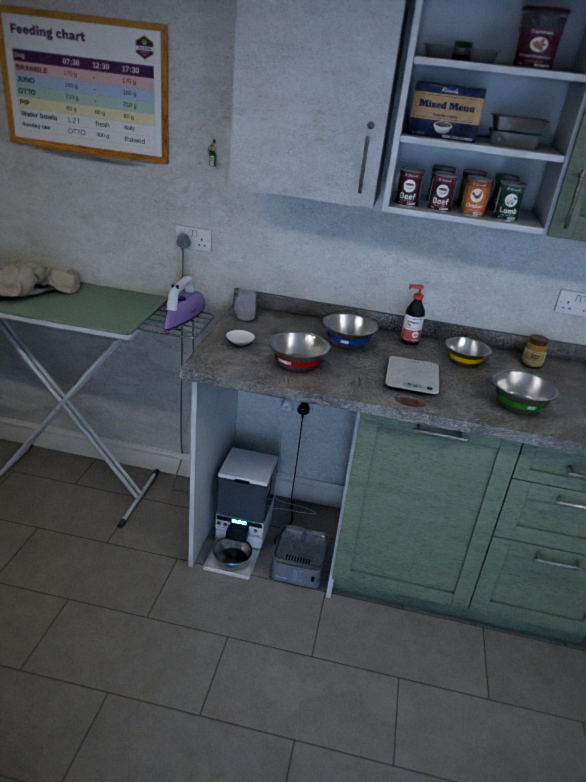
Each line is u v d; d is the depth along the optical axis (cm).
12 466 287.6
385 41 175.0
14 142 235.8
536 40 169.8
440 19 189.7
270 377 195.6
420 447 197.2
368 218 223.1
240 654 212.2
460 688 209.3
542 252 216.9
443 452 196.4
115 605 224.9
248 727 190.2
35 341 276.4
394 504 209.5
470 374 211.6
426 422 186.3
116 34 210.4
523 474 193.5
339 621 228.5
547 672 218.4
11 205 248.1
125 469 293.8
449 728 196.5
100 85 219.1
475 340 223.7
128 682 199.3
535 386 199.4
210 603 229.8
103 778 173.6
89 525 259.0
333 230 227.5
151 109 219.4
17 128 232.1
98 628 215.8
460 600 222.4
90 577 235.0
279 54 181.7
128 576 237.2
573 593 212.1
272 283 241.7
